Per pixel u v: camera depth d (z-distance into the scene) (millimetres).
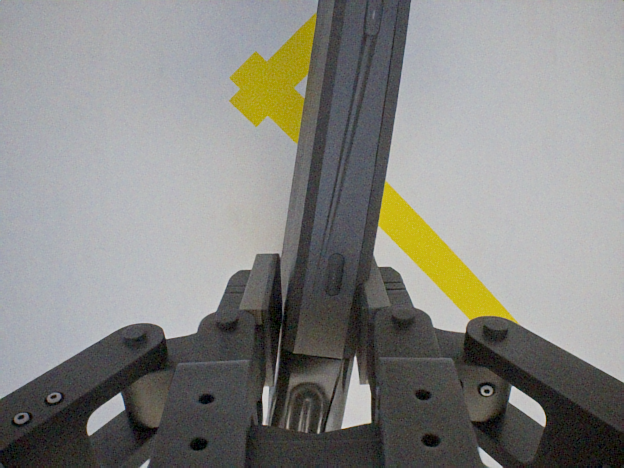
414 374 66
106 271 249
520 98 250
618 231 265
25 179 239
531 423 84
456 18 242
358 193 106
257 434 64
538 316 268
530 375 71
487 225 259
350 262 108
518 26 245
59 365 77
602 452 59
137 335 85
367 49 102
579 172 258
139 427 88
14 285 246
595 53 249
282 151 246
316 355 111
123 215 246
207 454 52
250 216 250
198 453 52
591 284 268
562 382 68
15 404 66
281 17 237
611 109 254
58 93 235
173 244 249
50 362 254
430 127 249
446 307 263
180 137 242
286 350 112
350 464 57
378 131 105
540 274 265
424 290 261
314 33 226
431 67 245
